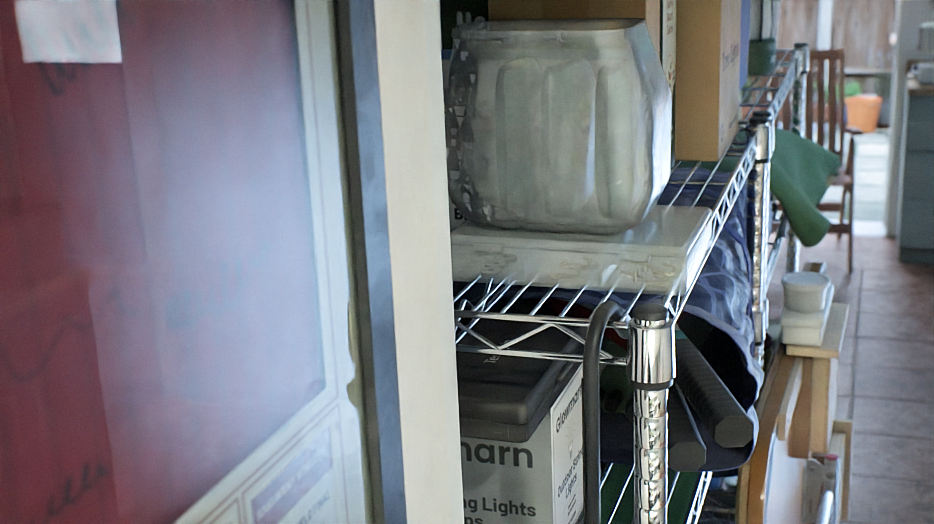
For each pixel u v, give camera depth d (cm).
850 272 589.9
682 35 135.7
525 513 103.9
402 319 79.0
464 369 100.0
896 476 384.6
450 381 88.6
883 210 702.4
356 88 61.1
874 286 568.7
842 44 999.0
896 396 444.9
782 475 173.2
